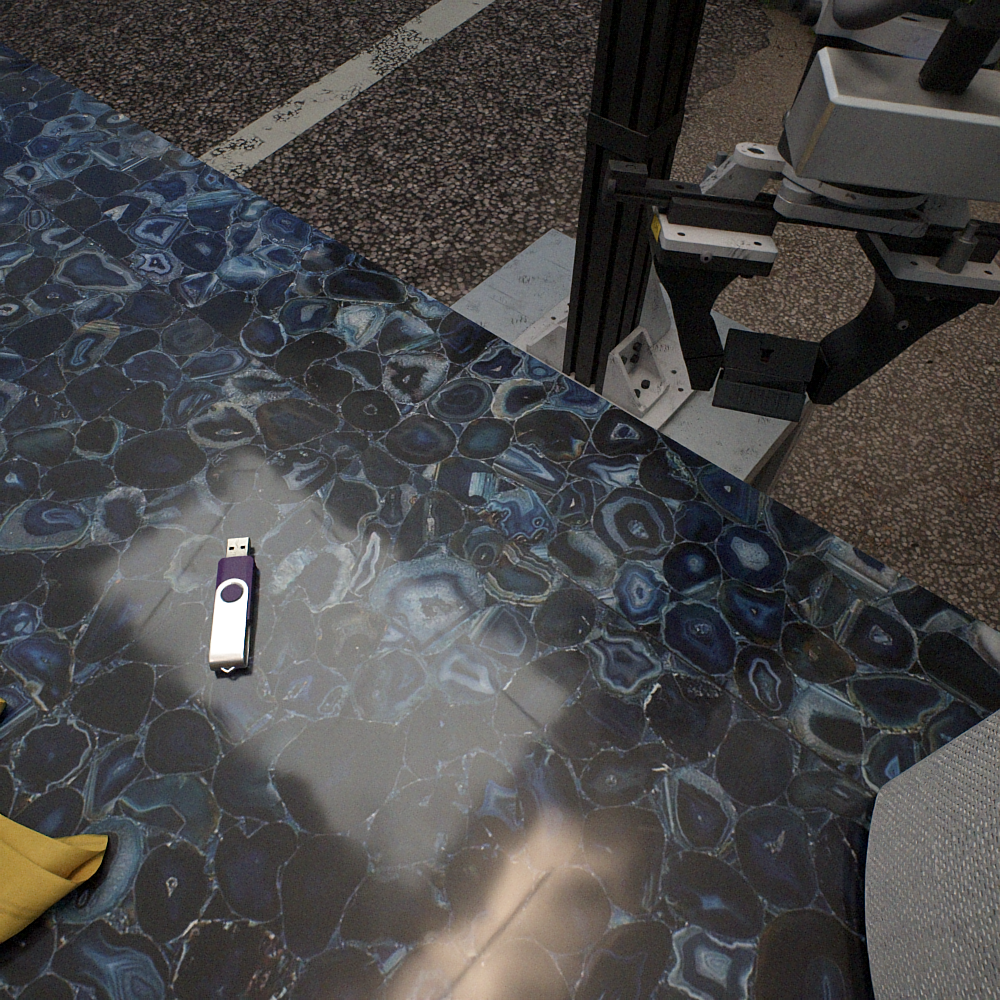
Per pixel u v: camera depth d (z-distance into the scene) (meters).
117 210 0.612
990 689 0.390
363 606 0.414
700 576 0.426
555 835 0.349
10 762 0.365
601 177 0.721
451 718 0.379
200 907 0.331
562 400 0.500
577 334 0.898
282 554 0.432
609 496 0.457
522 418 0.491
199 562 0.429
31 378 0.507
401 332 0.535
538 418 0.491
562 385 0.508
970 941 0.246
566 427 0.487
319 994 0.313
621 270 0.778
